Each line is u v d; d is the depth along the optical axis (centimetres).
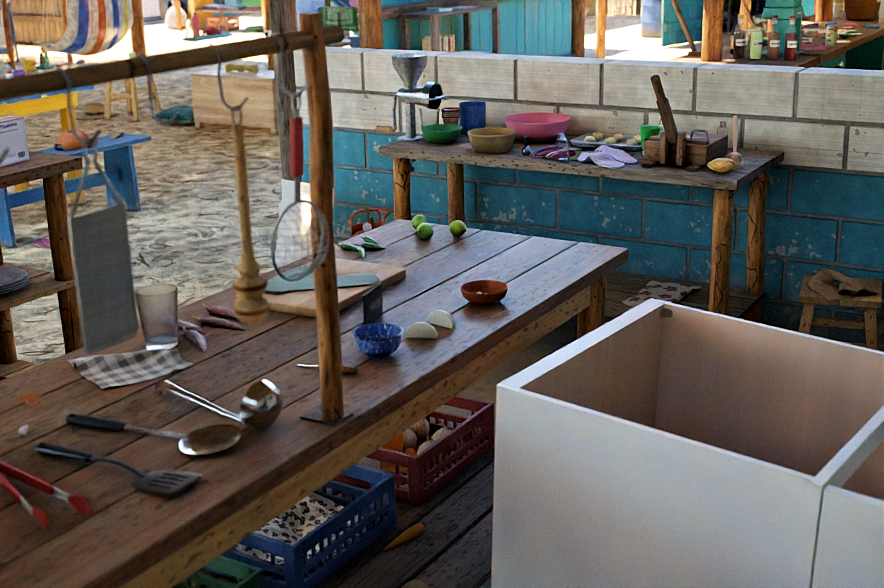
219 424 205.6
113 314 156.5
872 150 444.1
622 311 454.7
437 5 946.6
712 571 195.8
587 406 235.7
